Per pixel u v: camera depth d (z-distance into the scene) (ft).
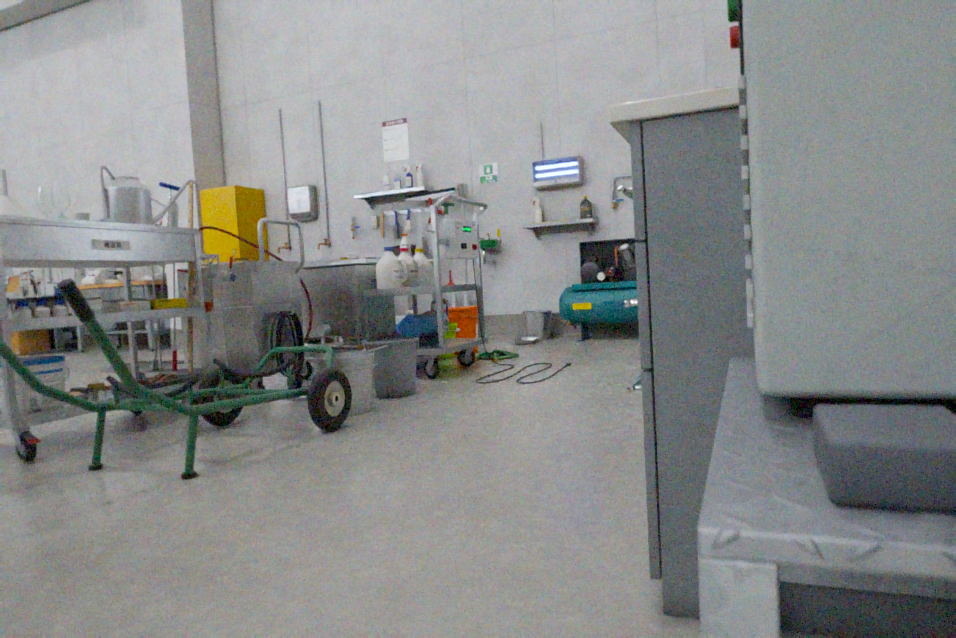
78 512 5.652
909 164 1.463
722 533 0.983
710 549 0.992
